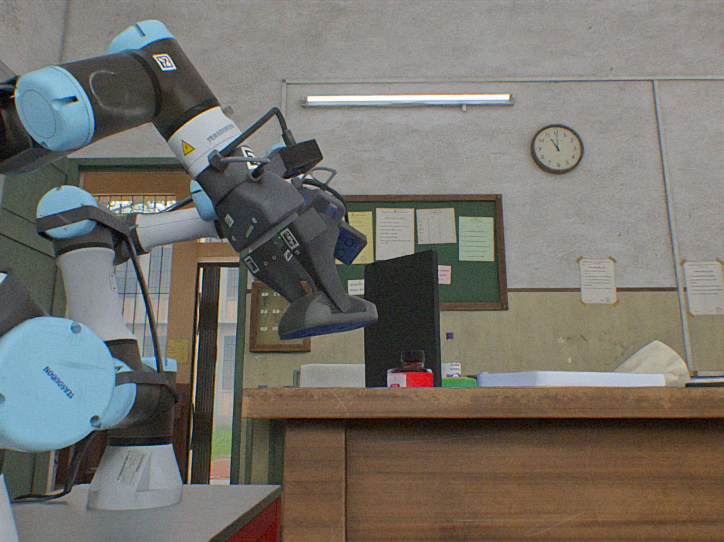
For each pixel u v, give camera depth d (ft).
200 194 2.615
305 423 1.816
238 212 1.818
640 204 11.055
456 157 11.315
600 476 1.826
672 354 2.396
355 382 7.805
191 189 2.628
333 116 11.540
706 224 10.952
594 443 1.847
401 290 3.034
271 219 1.716
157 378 2.680
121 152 11.442
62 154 1.728
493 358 10.475
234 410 10.348
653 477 1.823
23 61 10.601
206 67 11.814
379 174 11.263
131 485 2.669
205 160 1.769
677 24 11.864
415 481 1.831
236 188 1.772
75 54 11.922
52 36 11.583
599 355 10.458
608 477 1.825
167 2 12.152
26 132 1.646
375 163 11.313
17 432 1.238
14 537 1.610
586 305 10.656
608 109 11.484
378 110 11.553
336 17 12.016
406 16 11.997
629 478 1.823
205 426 18.089
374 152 11.363
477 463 1.840
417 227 10.965
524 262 10.847
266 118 1.837
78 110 1.489
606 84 11.601
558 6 11.994
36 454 9.899
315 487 1.775
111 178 19.743
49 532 2.165
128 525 2.288
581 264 10.816
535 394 1.730
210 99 1.796
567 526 1.796
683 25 11.857
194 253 19.136
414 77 11.696
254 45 11.905
